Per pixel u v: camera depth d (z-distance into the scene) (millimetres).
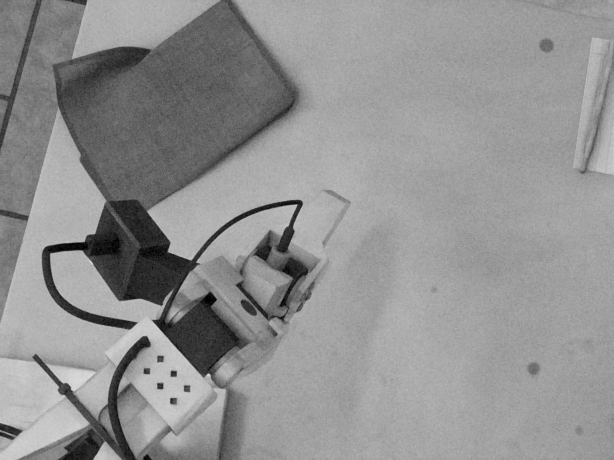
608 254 861
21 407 833
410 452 840
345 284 858
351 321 854
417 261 860
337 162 871
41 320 854
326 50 884
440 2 889
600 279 858
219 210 866
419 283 858
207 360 601
